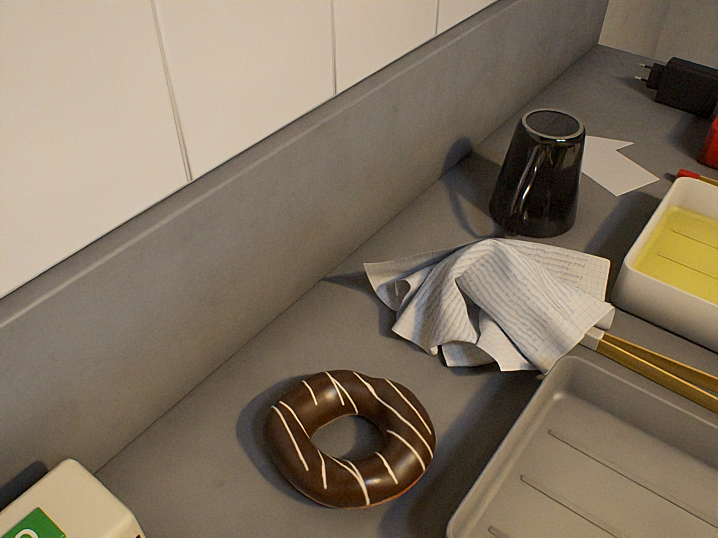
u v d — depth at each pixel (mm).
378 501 400
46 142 319
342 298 563
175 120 385
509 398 483
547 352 483
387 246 616
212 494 423
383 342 525
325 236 552
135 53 339
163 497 421
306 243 531
